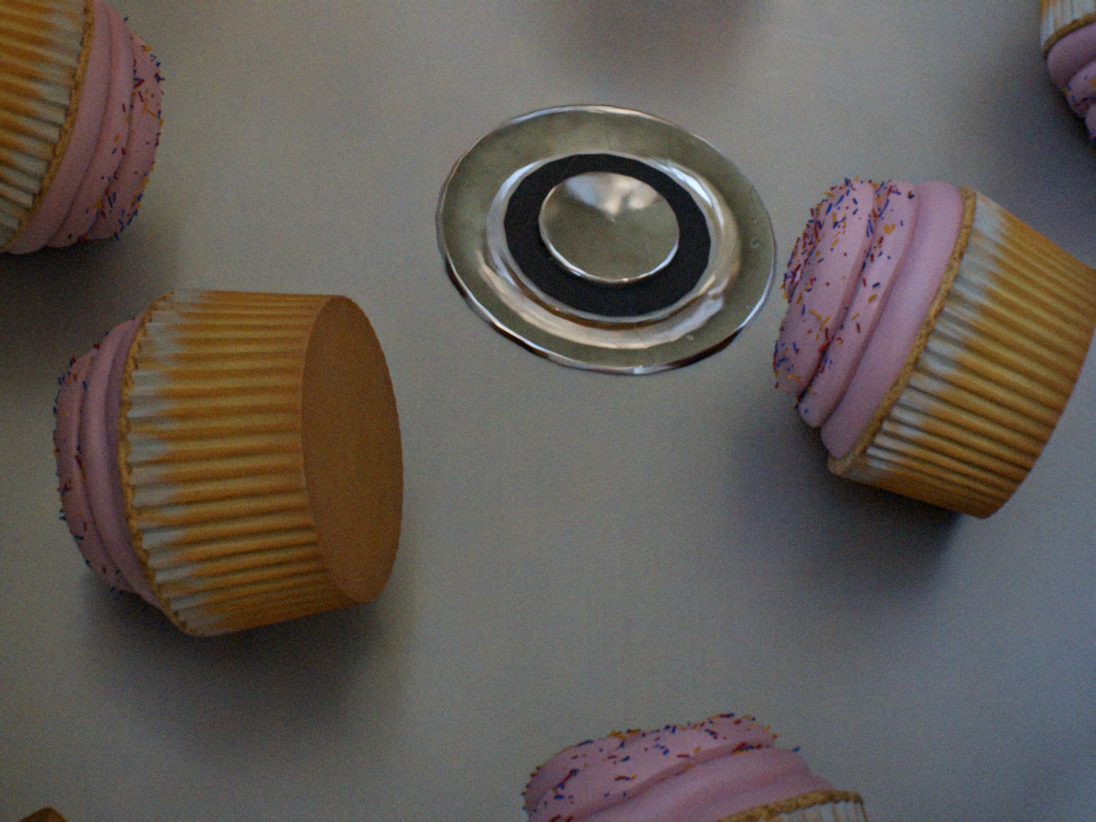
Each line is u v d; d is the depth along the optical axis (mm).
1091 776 369
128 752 354
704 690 374
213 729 359
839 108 477
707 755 309
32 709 357
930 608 390
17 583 373
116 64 398
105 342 356
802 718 372
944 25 500
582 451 407
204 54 467
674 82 477
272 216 438
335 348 351
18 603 371
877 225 381
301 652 371
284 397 332
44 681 361
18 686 360
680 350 424
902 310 367
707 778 302
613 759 309
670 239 441
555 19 487
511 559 389
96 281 421
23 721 355
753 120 472
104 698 360
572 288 433
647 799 301
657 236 441
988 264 372
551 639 378
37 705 358
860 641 384
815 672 379
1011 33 501
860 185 389
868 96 481
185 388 336
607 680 374
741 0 498
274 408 331
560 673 374
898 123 476
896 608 390
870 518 403
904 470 379
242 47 470
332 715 363
